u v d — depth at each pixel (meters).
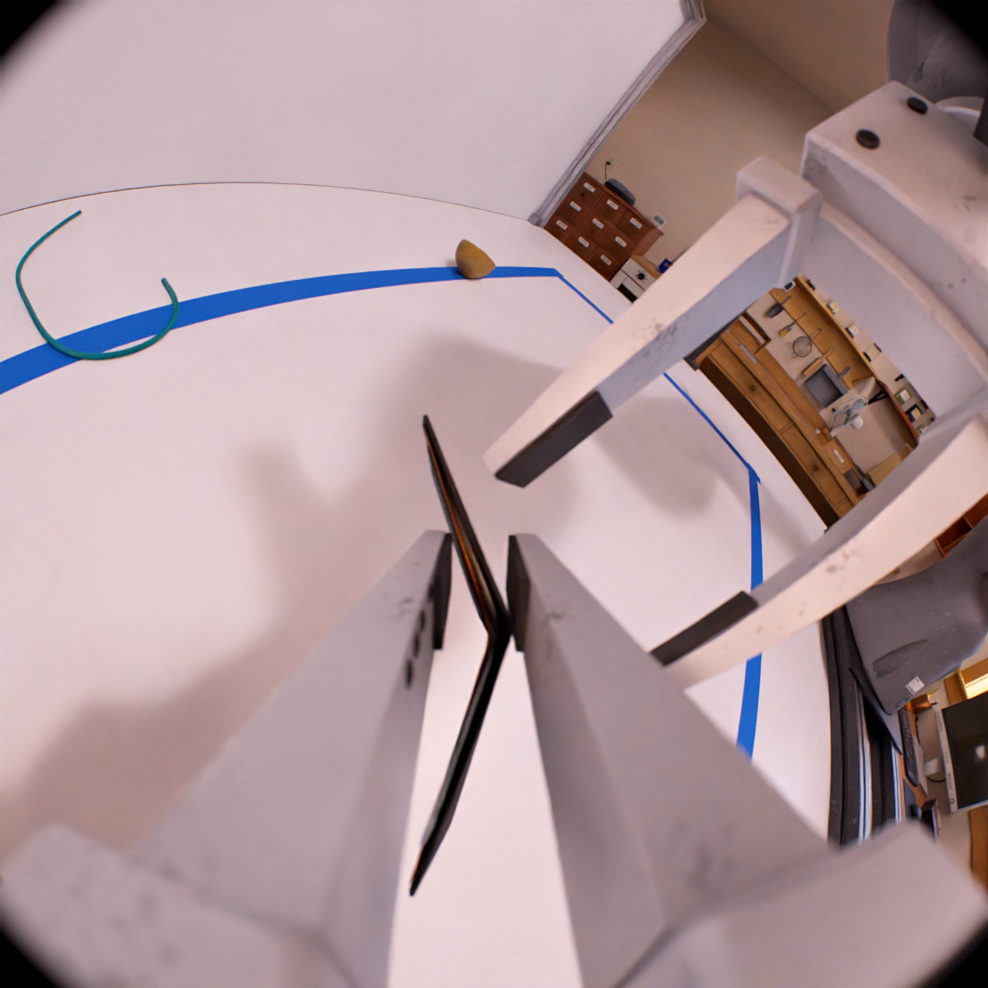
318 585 0.187
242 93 0.261
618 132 1.908
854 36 0.581
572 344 0.545
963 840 0.531
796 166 1.525
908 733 0.883
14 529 0.107
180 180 0.296
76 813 0.073
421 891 0.125
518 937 0.126
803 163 0.062
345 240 0.393
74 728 0.090
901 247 0.054
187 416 0.191
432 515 0.250
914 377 0.075
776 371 2.176
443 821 0.064
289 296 0.292
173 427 0.183
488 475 0.298
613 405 0.101
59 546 0.119
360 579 0.201
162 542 0.152
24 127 0.106
